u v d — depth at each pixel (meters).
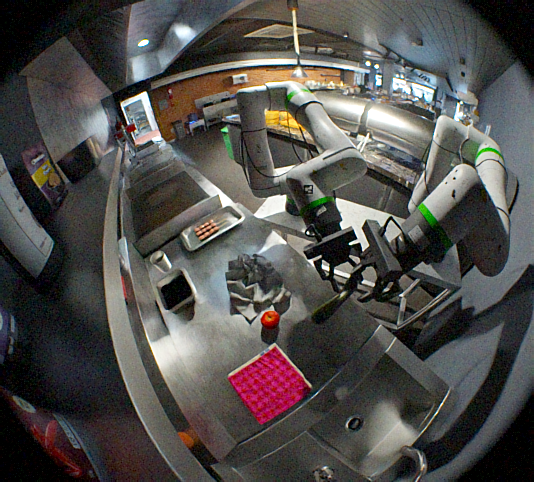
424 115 5.688
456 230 0.204
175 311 0.628
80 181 0.355
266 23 1.604
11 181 0.055
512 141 0.427
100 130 1.202
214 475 0.194
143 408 0.063
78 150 0.328
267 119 2.061
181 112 5.250
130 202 1.314
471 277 0.797
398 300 1.348
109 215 0.201
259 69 5.742
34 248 0.092
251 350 0.549
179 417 0.276
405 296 1.269
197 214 0.970
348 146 0.439
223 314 0.644
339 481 0.181
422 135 0.888
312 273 0.722
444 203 0.215
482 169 0.251
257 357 0.525
